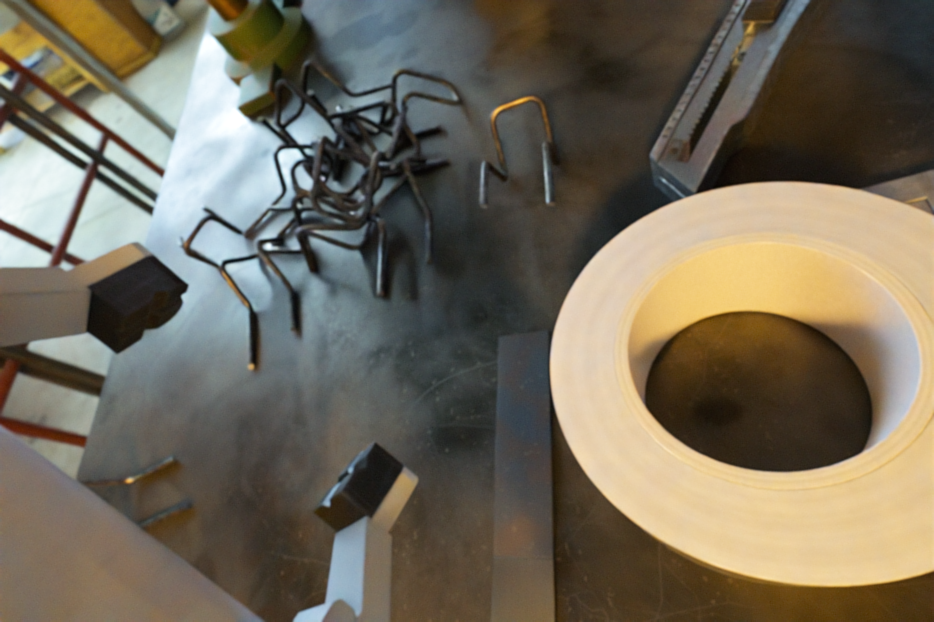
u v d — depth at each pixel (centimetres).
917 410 13.1
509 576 19.8
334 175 35.4
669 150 23.7
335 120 40.6
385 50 42.3
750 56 24.1
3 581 6.9
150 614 7.6
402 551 22.4
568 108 30.5
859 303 16.2
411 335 27.6
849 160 22.0
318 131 40.9
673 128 23.9
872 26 24.5
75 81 338.3
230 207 41.1
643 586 18.1
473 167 31.5
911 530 12.3
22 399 209.8
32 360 139.2
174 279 11.5
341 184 36.3
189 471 29.8
